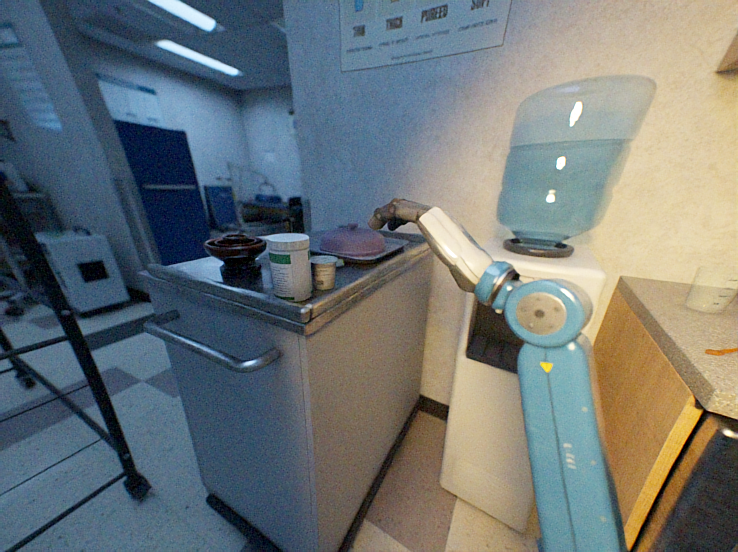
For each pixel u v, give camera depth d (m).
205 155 5.794
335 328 0.608
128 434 1.422
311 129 1.331
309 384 0.566
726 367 0.512
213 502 0.990
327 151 1.328
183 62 4.847
